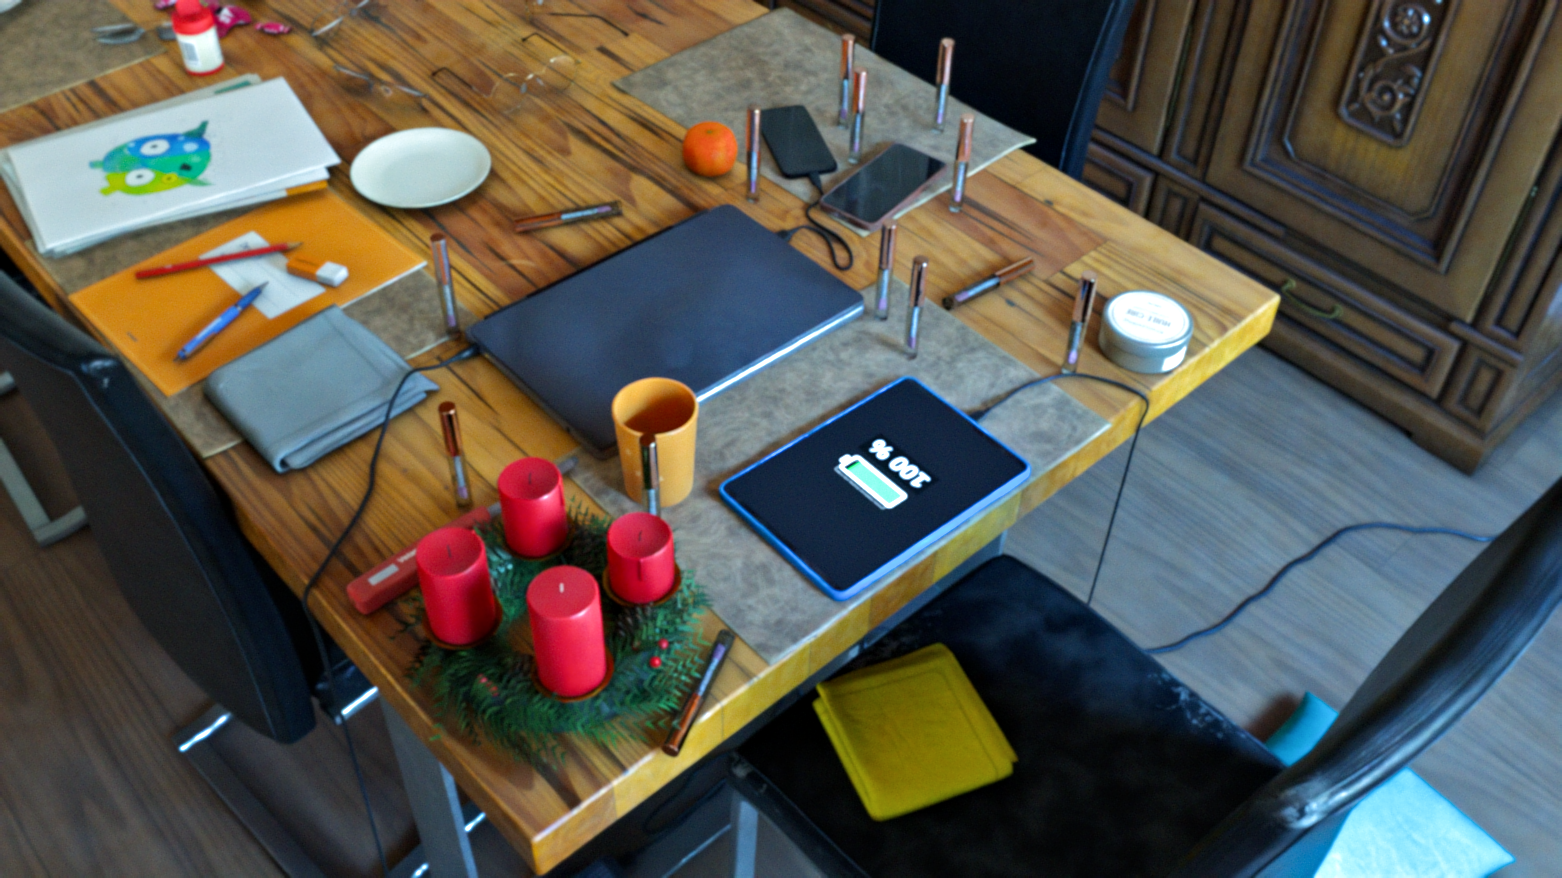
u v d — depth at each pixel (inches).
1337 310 96.59
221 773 75.59
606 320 56.33
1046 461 52.43
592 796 42.13
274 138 65.01
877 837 54.03
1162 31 96.69
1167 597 86.79
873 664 59.80
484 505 50.24
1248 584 87.67
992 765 55.40
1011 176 65.56
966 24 78.25
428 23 74.25
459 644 42.67
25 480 90.32
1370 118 88.20
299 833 73.95
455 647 42.50
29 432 94.29
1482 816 76.38
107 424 45.23
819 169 64.89
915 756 55.59
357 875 72.37
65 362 42.74
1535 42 78.01
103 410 44.33
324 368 53.85
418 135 65.69
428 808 58.66
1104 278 60.35
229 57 71.43
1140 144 102.67
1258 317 59.31
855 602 47.50
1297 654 83.92
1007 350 56.88
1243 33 92.18
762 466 51.34
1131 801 55.57
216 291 58.06
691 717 43.52
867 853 53.61
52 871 71.94
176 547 51.71
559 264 60.07
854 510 49.93
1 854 72.50
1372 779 33.74
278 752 77.39
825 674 81.43
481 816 73.18
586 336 55.61
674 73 71.14
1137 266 61.00
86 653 81.68
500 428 53.00
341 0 75.84
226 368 53.53
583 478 51.22
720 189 64.23
